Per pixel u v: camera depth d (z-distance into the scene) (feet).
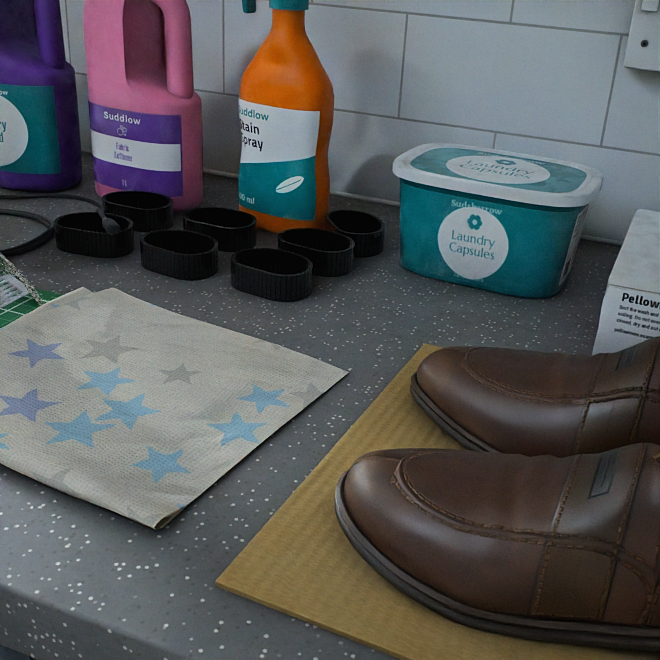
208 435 1.553
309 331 1.990
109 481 1.383
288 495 1.422
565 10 2.485
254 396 1.683
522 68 2.592
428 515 1.200
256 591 1.202
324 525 1.342
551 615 1.139
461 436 1.550
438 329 2.041
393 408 1.678
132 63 2.572
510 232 2.170
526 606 1.140
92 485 1.365
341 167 2.944
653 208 2.607
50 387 1.660
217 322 2.005
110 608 1.170
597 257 2.564
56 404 1.610
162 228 2.544
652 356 1.422
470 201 2.179
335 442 1.574
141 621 1.152
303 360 1.832
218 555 1.279
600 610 1.122
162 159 2.605
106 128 2.636
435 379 1.608
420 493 1.231
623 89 2.508
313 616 1.166
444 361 1.625
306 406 1.675
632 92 2.502
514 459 1.288
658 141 2.528
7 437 1.475
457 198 2.191
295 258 2.238
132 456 1.472
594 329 2.094
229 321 2.014
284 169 2.481
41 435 1.508
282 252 2.254
